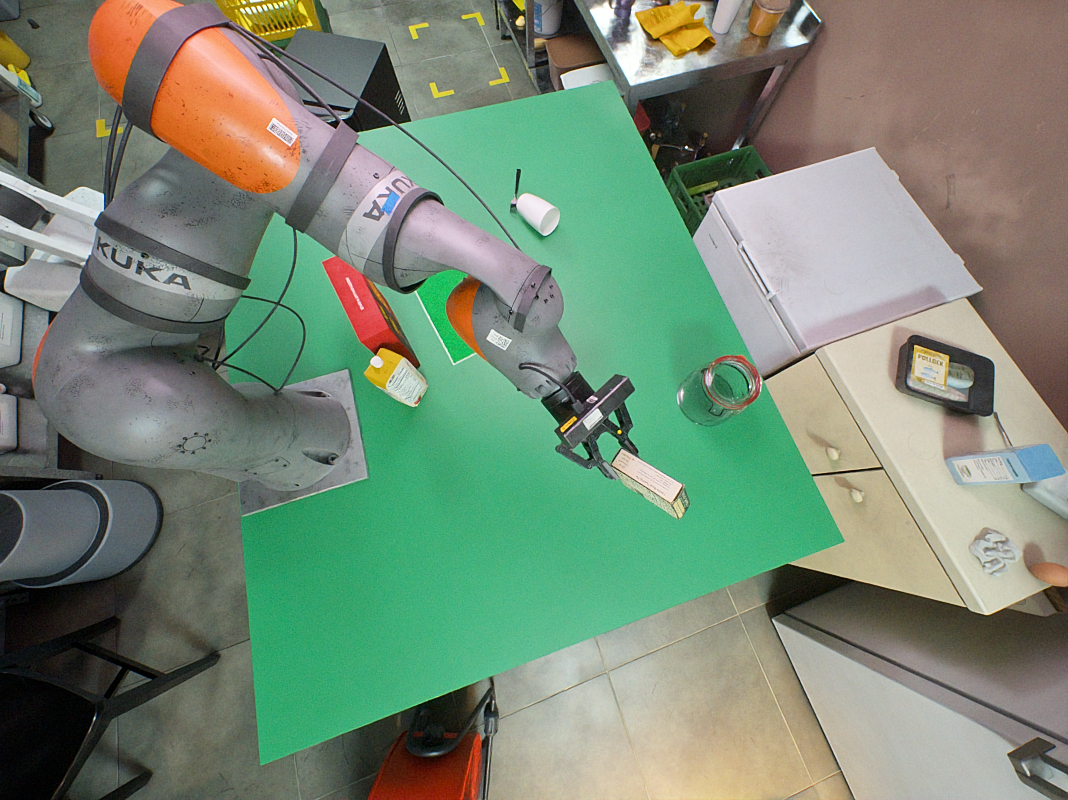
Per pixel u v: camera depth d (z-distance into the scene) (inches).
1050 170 36.78
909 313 41.02
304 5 75.26
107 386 18.46
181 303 17.99
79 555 55.21
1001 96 38.27
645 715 58.16
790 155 62.01
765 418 37.37
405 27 101.09
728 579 33.06
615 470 22.70
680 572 33.12
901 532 34.95
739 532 34.21
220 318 20.65
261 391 27.52
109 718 44.21
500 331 19.22
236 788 54.48
